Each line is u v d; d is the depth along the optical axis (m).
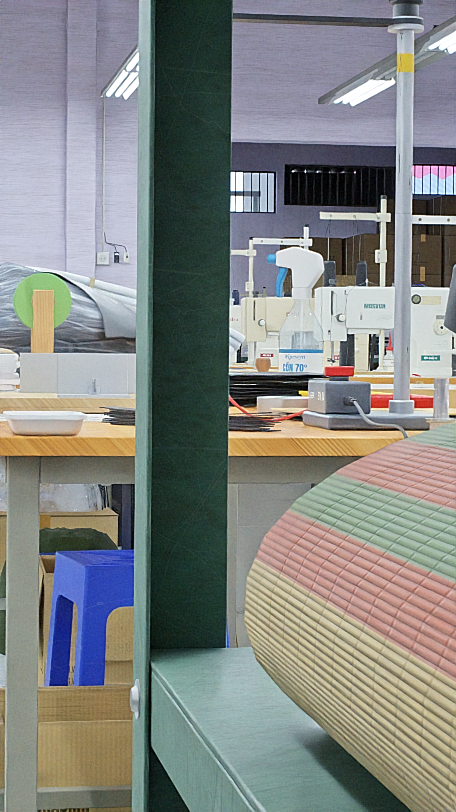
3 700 3.299
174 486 0.720
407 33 2.073
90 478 1.867
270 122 13.588
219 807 0.535
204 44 0.717
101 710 3.327
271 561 0.553
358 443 1.862
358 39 13.671
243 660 0.695
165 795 0.723
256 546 4.663
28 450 1.811
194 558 0.722
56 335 4.778
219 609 0.724
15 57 13.290
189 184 0.718
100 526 5.591
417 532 0.452
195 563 0.722
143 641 0.690
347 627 0.450
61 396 2.423
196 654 0.707
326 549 0.505
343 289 5.930
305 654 0.488
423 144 13.813
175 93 0.716
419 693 0.382
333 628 0.461
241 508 4.655
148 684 0.688
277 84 13.588
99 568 3.489
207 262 0.720
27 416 1.816
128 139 13.431
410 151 2.079
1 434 1.852
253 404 2.830
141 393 0.700
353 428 2.014
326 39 13.634
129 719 3.336
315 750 0.541
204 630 0.724
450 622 0.384
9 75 13.287
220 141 0.719
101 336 4.838
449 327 4.407
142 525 0.695
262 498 4.663
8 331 4.733
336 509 0.530
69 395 2.424
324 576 0.489
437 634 0.386
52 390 2.664
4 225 13.312
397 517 0.478
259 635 0.551
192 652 0.712
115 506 7.619
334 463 1.905
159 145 0.716
